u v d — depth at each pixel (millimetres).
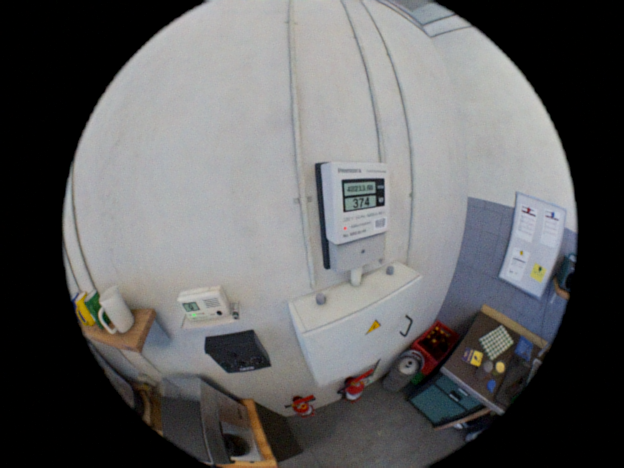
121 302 131
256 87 237
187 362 315
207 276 308
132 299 204
